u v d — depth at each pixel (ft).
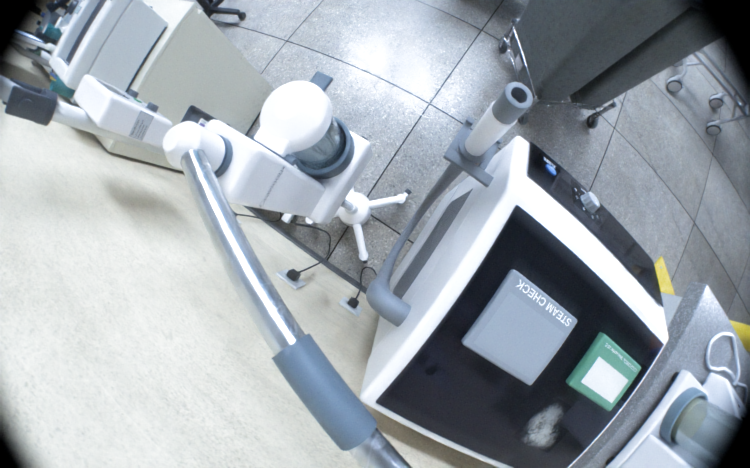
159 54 1.802
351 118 3.881
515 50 3.001
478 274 0.909
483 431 0.931
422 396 0.957
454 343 0.932
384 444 0.451
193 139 0.611
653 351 0.799
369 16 3.735
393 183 3.856
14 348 0.355
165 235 1.637
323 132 1.085
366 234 3.942
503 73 3.517
